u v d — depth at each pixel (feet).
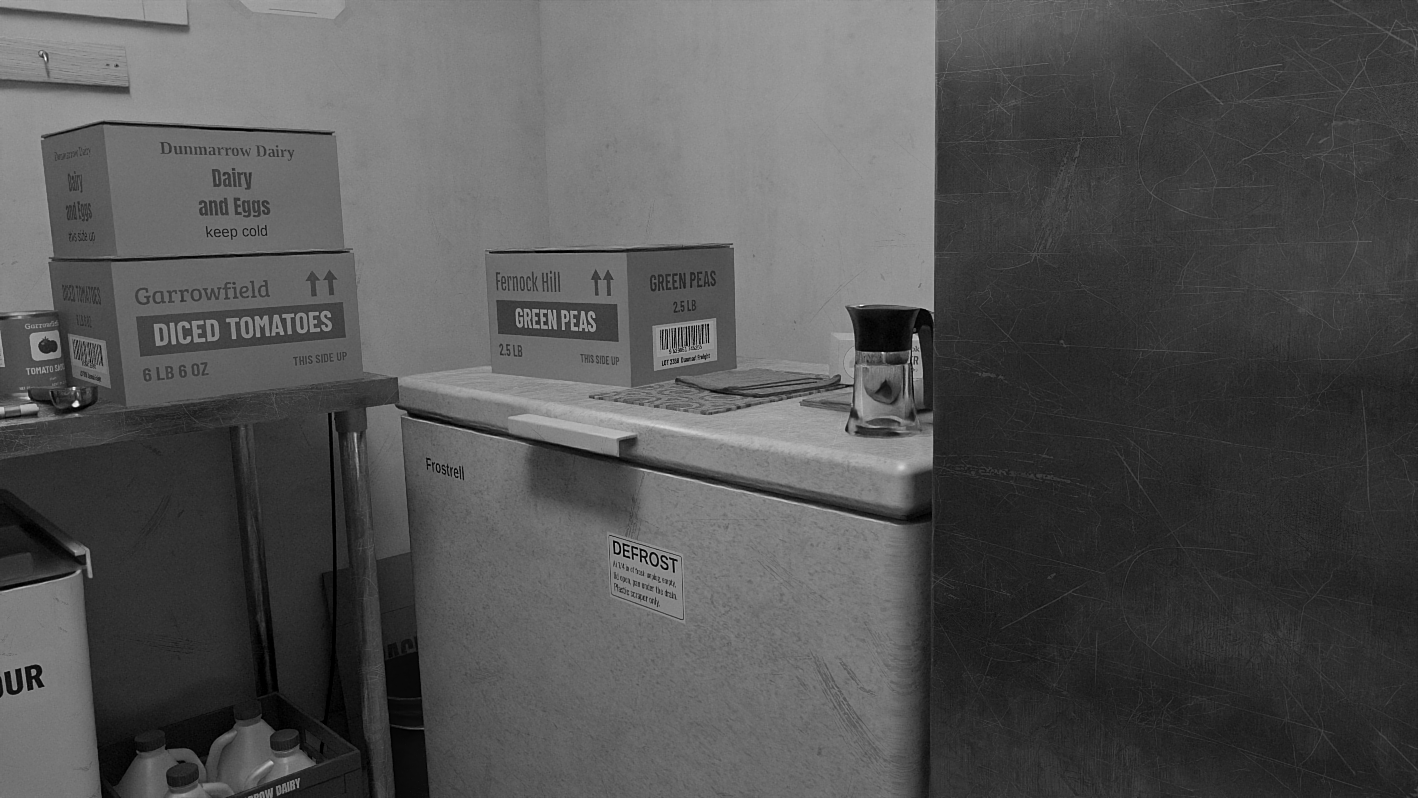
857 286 6.197
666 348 5.439
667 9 7.033
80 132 4.757
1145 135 2.581
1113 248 2.676
